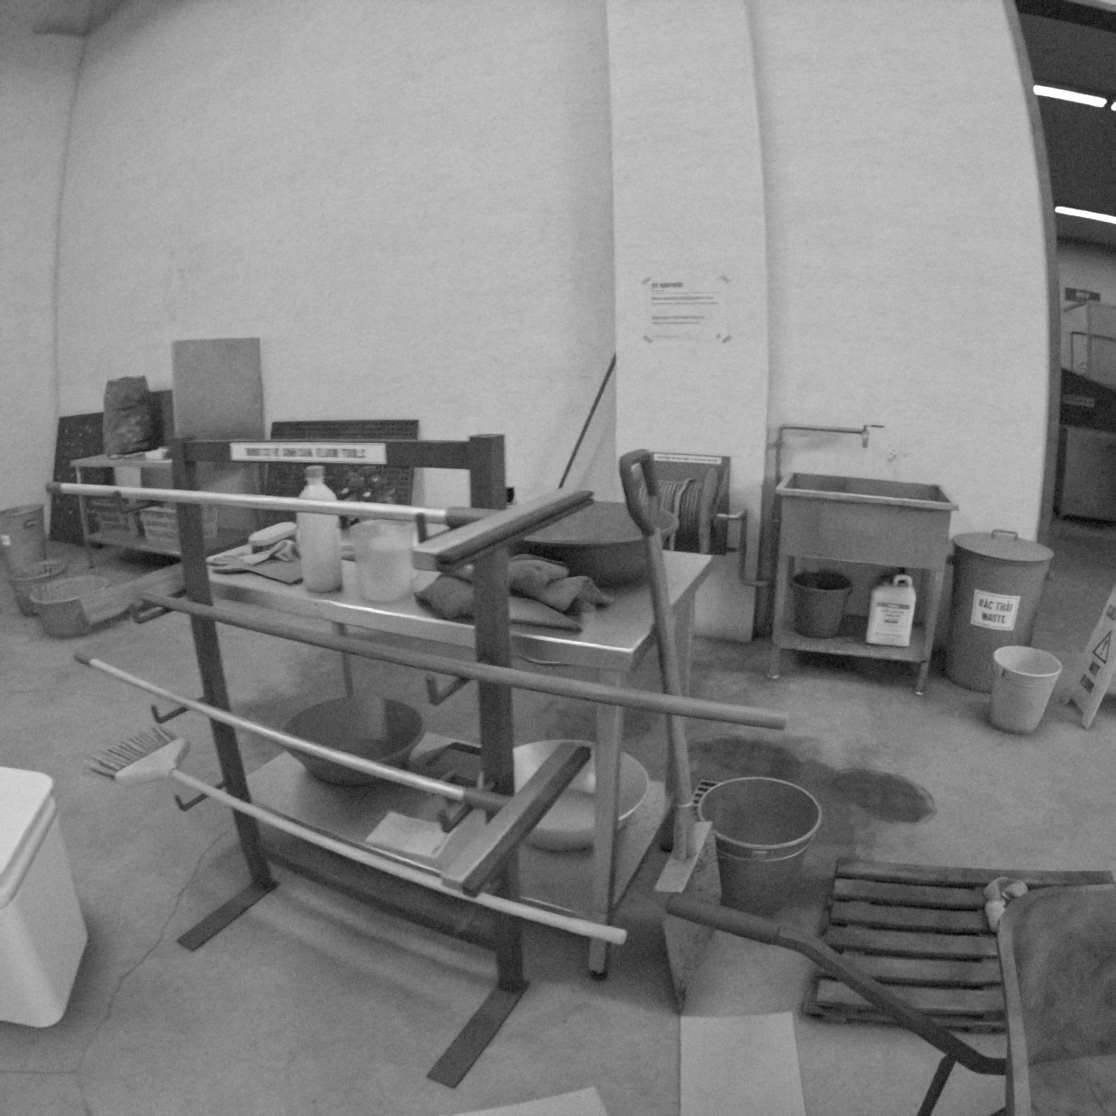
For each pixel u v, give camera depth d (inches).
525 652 45.17
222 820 72.16
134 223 176.55
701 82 103.69
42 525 167.76
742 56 99.28
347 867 66.23
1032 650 89.20
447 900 62.11
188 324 173.66
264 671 113.83
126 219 177.94
